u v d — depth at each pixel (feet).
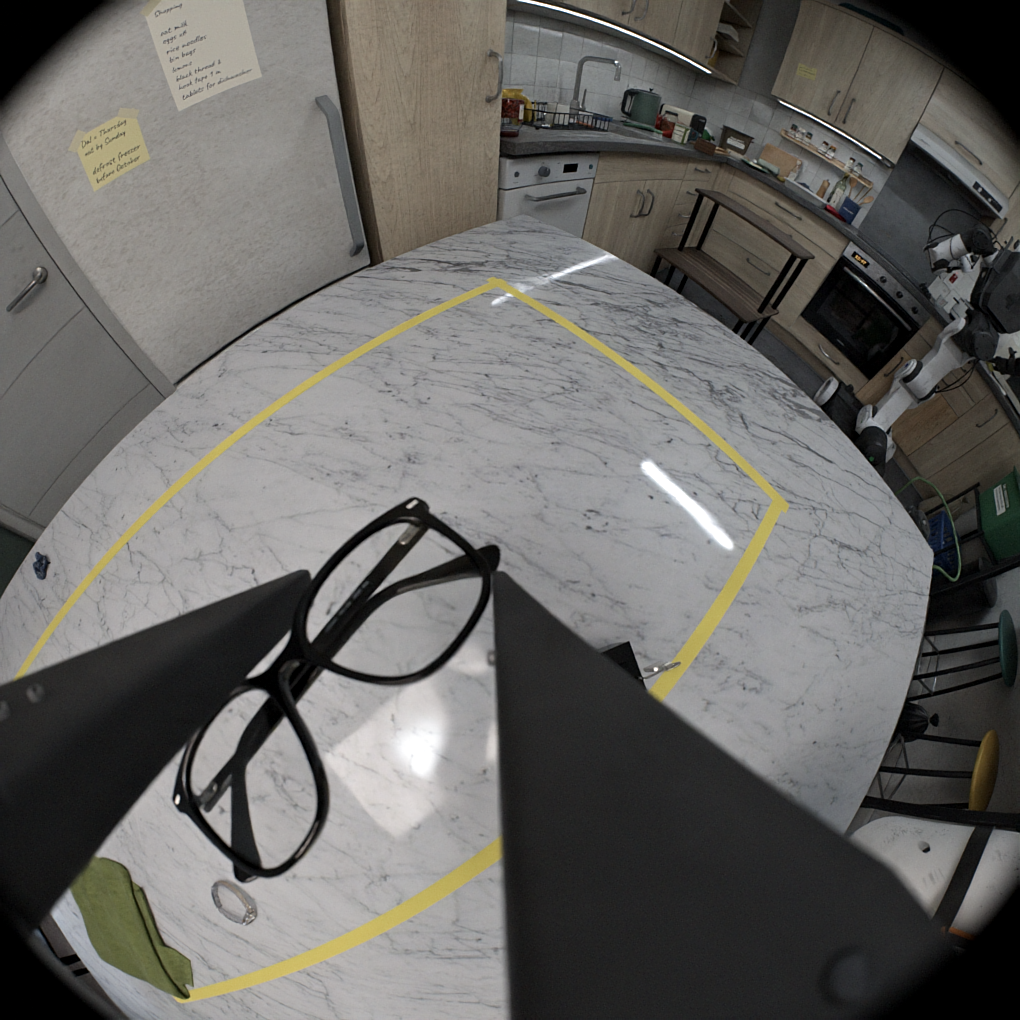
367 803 0.899
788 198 3.547
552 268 2.065
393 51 1.026
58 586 1.047
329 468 1.389
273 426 1.472
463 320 1.783
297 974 0.498
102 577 1.111
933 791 1.385
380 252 2.443
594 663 0.178
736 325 4.106
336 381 1.585
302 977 0.494
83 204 0.589
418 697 1.064
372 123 1.448
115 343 2.252
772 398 1.701
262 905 0.645
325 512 1.311
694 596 1.229
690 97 3.962
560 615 1.193
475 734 1.023
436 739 1.010
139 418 3.054
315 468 1.388
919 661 2.469
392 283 1.941
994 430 2.309
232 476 1.360
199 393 1.566
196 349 1.797
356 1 0.591
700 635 1.167
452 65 1.293
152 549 1.196
